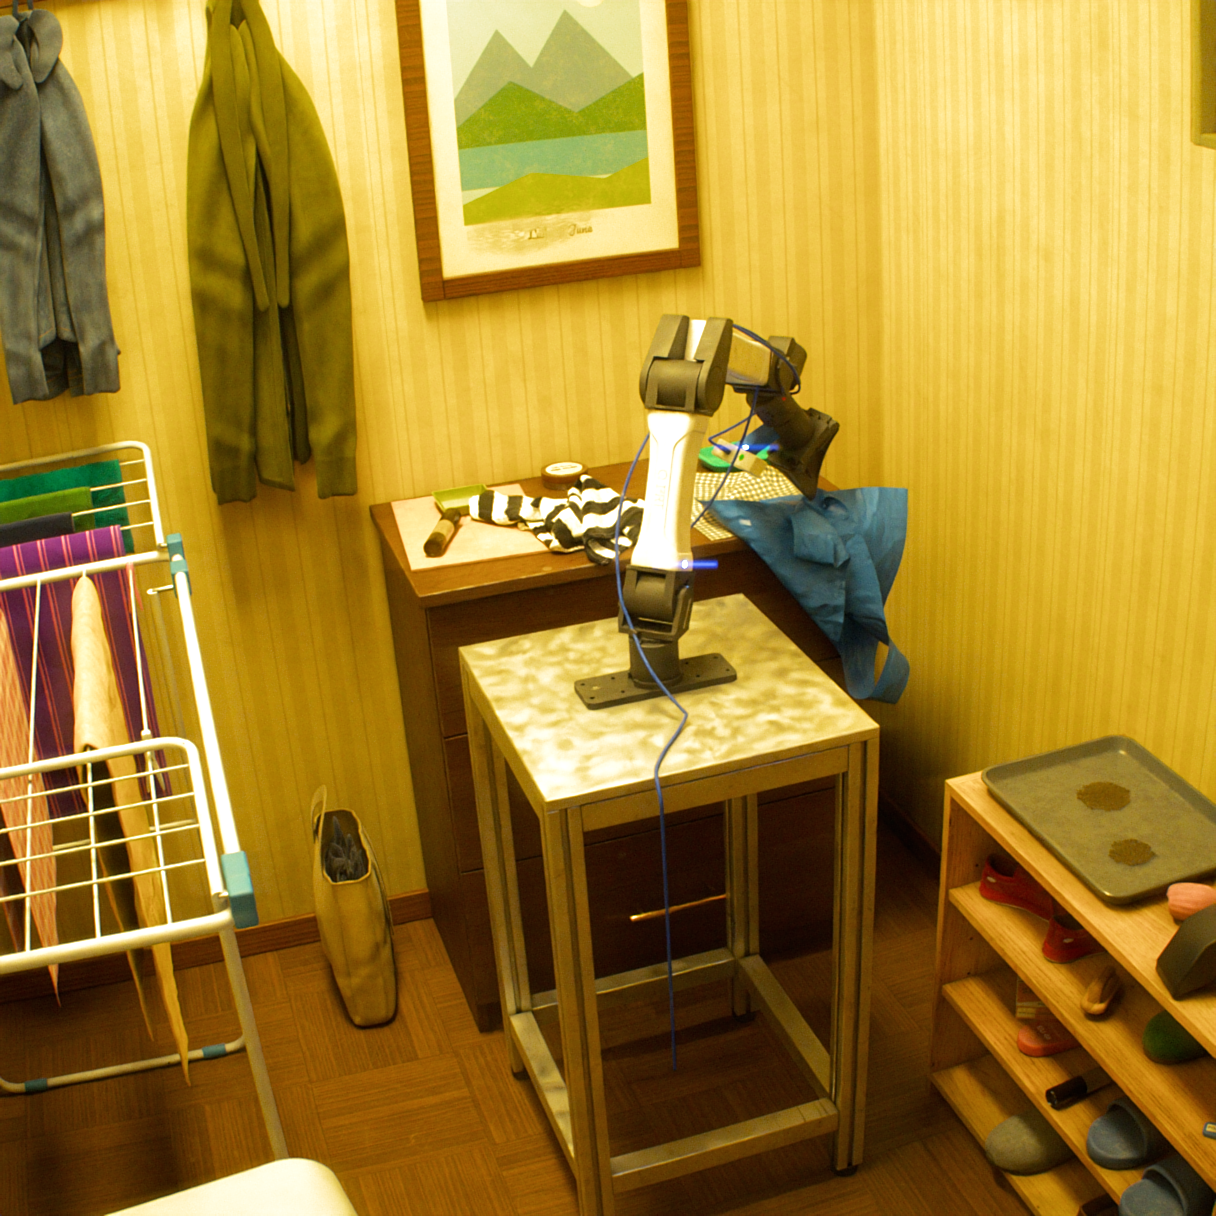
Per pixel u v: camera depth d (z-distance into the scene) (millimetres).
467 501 2462
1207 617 1929
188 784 2215
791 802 2515
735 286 2561
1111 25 1845
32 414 2279
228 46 2017
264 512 2460
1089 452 2129
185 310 2296
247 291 2159
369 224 2334
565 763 1826
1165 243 1854
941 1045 2275
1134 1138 1860
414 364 2445
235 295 2144
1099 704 2225
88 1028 2566
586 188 2406
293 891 2743
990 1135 2105
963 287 2375
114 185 2186
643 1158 2049
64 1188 2202
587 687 1977
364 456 2478
